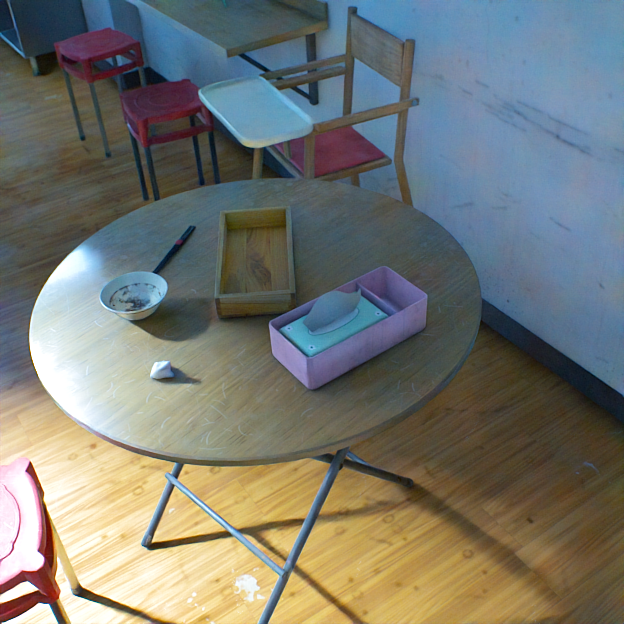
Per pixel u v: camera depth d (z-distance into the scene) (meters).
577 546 1.905
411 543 1.936
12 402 2.396
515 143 2.139
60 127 3.904
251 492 2.083
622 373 2.141
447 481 2.078
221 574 1.895
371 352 1.350
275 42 2.577
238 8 2.795
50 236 3.121
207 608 1.827
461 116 2.281
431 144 2.450
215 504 2.058
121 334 1.451
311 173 2.178
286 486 2.092
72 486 2.129
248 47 2.530
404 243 1.635
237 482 2.111
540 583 1.834
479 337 2.518
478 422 2.235
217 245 1.665
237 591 1.858
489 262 2.439
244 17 2.716
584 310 2.169
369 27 2.254
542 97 1.994
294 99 3.061
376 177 2.789
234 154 3.585
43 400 2.395
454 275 1.539
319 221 1.718
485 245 2.422
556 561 1.876
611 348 2.139
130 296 1.518
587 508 1.989
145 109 2.887
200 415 1.279
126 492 2.104
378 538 1.952
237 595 1.849
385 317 1.351
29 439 2.272
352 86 2.481
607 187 1.932
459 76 2.222
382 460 2.145
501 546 1.916
